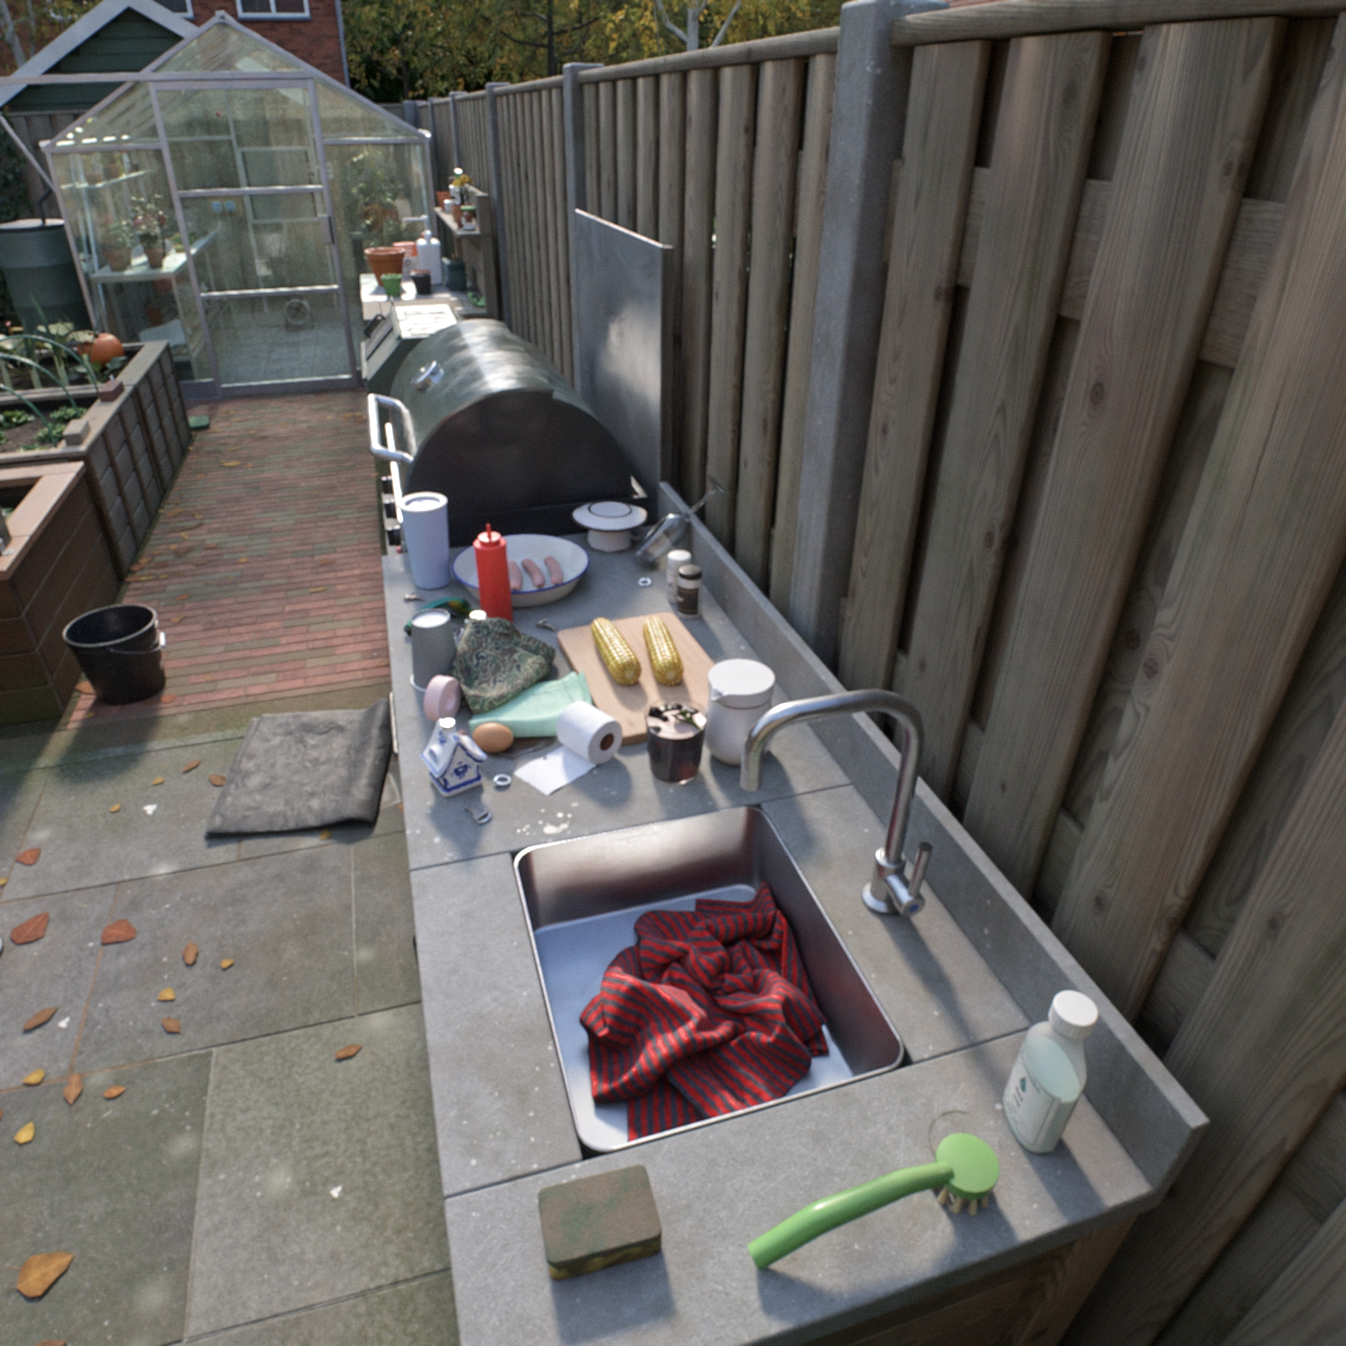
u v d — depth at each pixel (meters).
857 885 1.097
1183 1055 0.827
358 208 7.891
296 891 2.312
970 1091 0.863
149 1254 1.549
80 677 3.159
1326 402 0.607
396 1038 1.948
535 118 3.051
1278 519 0.658
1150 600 0.832
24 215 7.511
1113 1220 0.782
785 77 1.288
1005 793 1.046
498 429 1.827
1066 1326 0.961
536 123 3.047
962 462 1.030
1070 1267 0.850
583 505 1.950
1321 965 0.674
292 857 2.417
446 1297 1.510
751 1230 0.751
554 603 1.707
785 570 1.572
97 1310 1.466
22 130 7.203
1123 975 0.893
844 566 1.389
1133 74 0.750
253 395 6.315
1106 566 0.837
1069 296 0.849
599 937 1.210
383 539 4.200
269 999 2.026
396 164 8.193
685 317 1.874
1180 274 0.705
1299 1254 0.723
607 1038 1.024
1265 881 0.714
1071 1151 0.810
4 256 5.683
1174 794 0.797
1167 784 0.803
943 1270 0.723
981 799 1.096
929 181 1.003
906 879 1.027
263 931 2.195
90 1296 1.484
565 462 1.922
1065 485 0.873
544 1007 0.942
